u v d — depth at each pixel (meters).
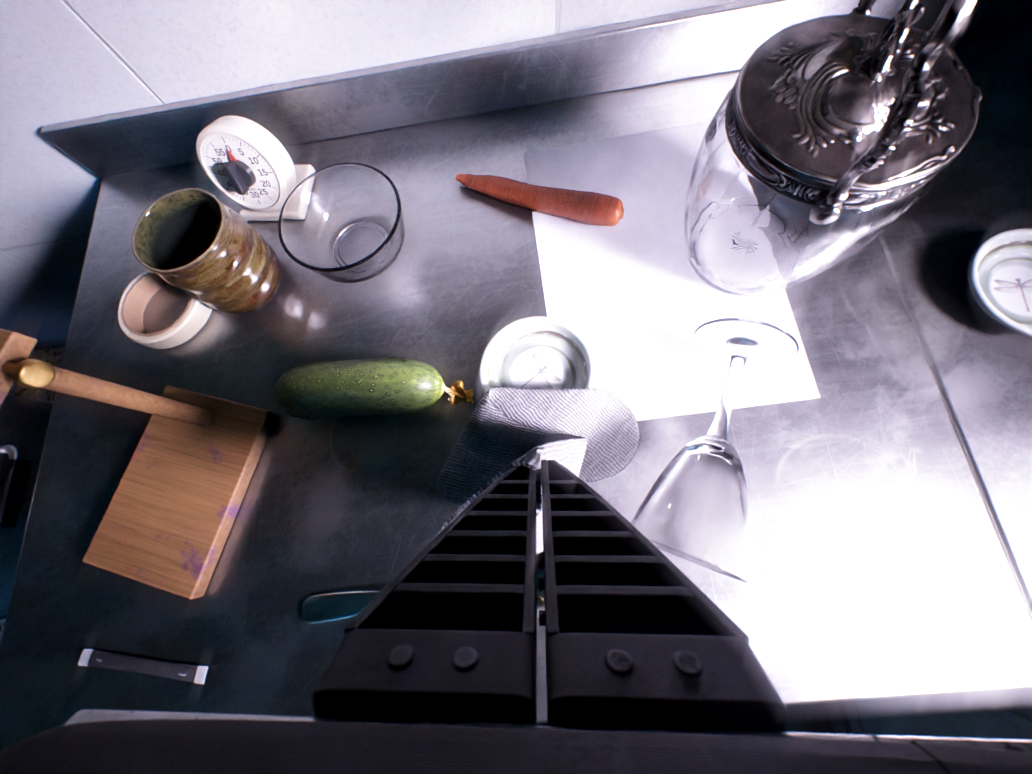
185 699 0.320
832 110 0.222
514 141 0.435
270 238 0.431
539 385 0.351
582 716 0.064
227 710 0.315
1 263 0.619
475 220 0.413
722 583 0.305
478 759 0.052
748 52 0.413
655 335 0.361
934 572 0.294
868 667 0.283
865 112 0.217
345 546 0.339
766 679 0.065
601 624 0.087
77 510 0.371
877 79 0.217
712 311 0.362
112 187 0.473
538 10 0.374
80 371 0.410
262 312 0.408
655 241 0.386
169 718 0.066
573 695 0.063
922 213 0.368
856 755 0.052
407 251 0.411
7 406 0.533
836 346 0.344
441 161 0.437
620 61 0.409
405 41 0.387
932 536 0.300
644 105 0.431
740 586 0.304
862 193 0.223
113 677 0.329
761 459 0.326
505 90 0.425
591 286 0.380
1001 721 0.558
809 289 0.360
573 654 0.070
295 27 0.368
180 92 0.411
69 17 0.345
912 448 0.317
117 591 0.347
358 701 0.066
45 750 0.057
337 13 0.361
